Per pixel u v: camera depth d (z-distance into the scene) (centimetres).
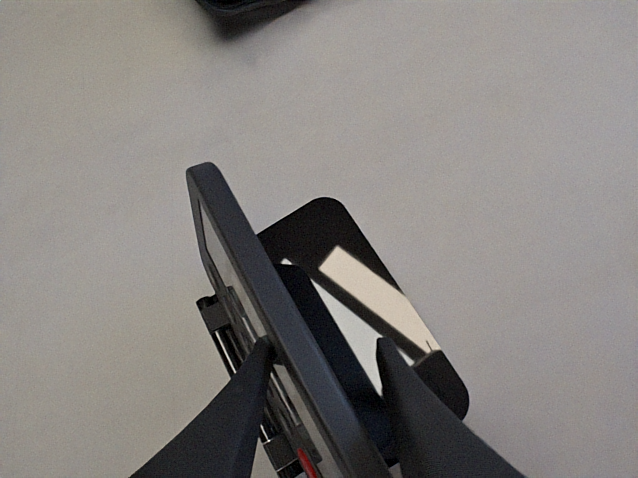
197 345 14.9
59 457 14.4
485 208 14.7
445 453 5.5
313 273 14.8
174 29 20.8
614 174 14.3
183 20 20.9
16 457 14.7
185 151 17.9
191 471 5.1
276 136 17.3
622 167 14.3
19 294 17.1
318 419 7.4
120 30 21.6
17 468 14.6
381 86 17.2
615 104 15.1
